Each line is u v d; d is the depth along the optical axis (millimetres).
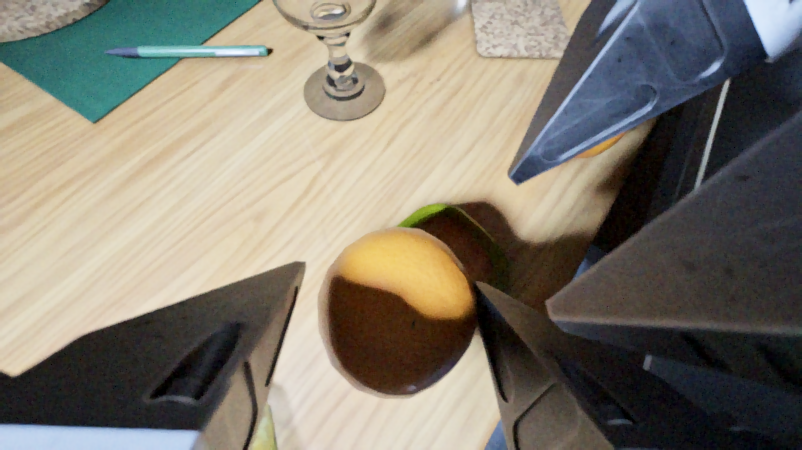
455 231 197
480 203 206
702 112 247
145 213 199
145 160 216
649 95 74
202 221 197
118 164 214
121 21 275
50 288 178
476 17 282
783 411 144
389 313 84
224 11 284
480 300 102
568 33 274
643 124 238
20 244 188
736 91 232
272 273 88
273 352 75
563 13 296
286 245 191
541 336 78
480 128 234
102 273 182
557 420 60
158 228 195
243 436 59
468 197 208
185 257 187
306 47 269
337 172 215
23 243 189
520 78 257
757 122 220
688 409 59
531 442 67
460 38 278
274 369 75
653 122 240
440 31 281
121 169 213
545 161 89
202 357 54
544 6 291
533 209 205
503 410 79
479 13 284
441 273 89
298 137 227
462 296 91
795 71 243
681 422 55
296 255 189
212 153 220
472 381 161
